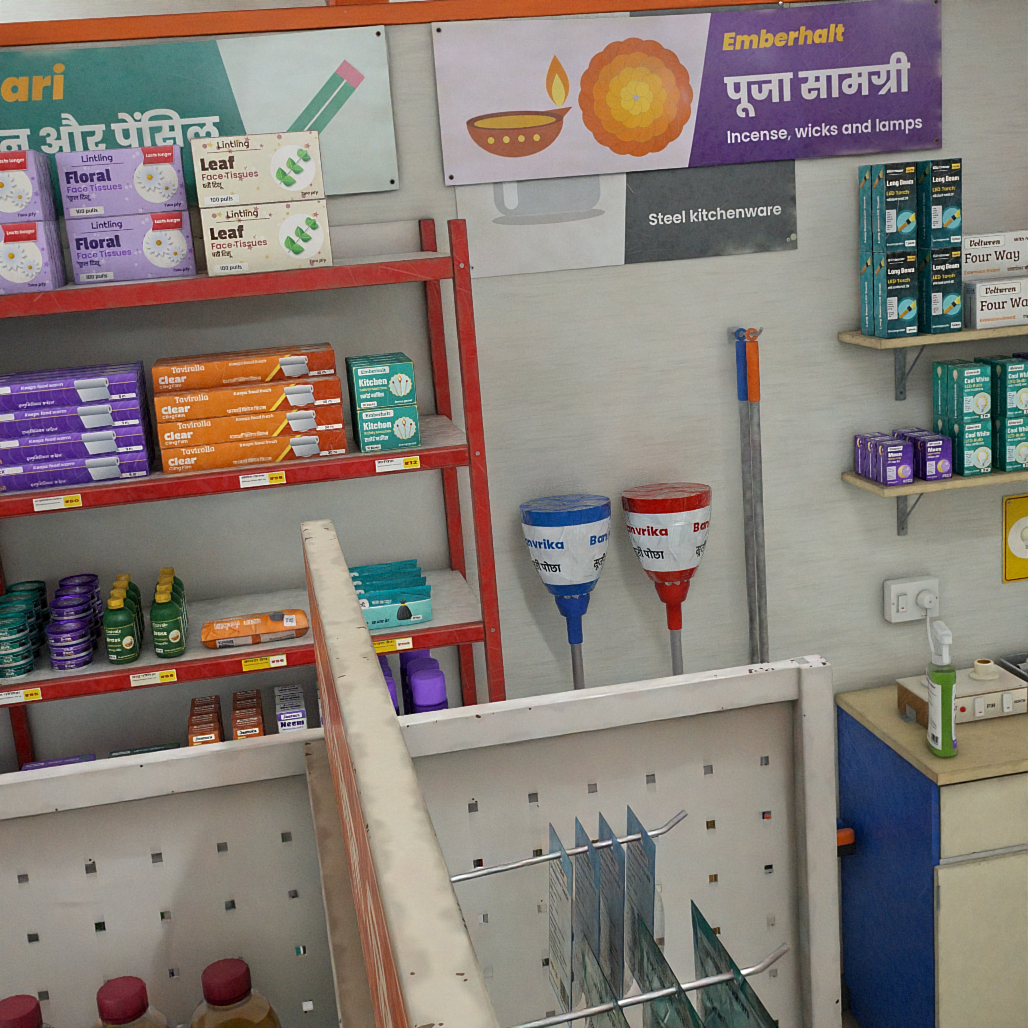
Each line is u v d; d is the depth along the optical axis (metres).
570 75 2.630
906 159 2.815
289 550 2.722
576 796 1.119
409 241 2.643
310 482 2.303
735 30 2.677
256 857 1.075
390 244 2.637
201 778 1.036
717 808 1.148
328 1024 1.118
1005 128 2.844
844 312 2.858
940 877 2.658
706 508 2.696
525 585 2.843
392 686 2.454
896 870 2.836
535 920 1.135
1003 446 2.804
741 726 1.136
